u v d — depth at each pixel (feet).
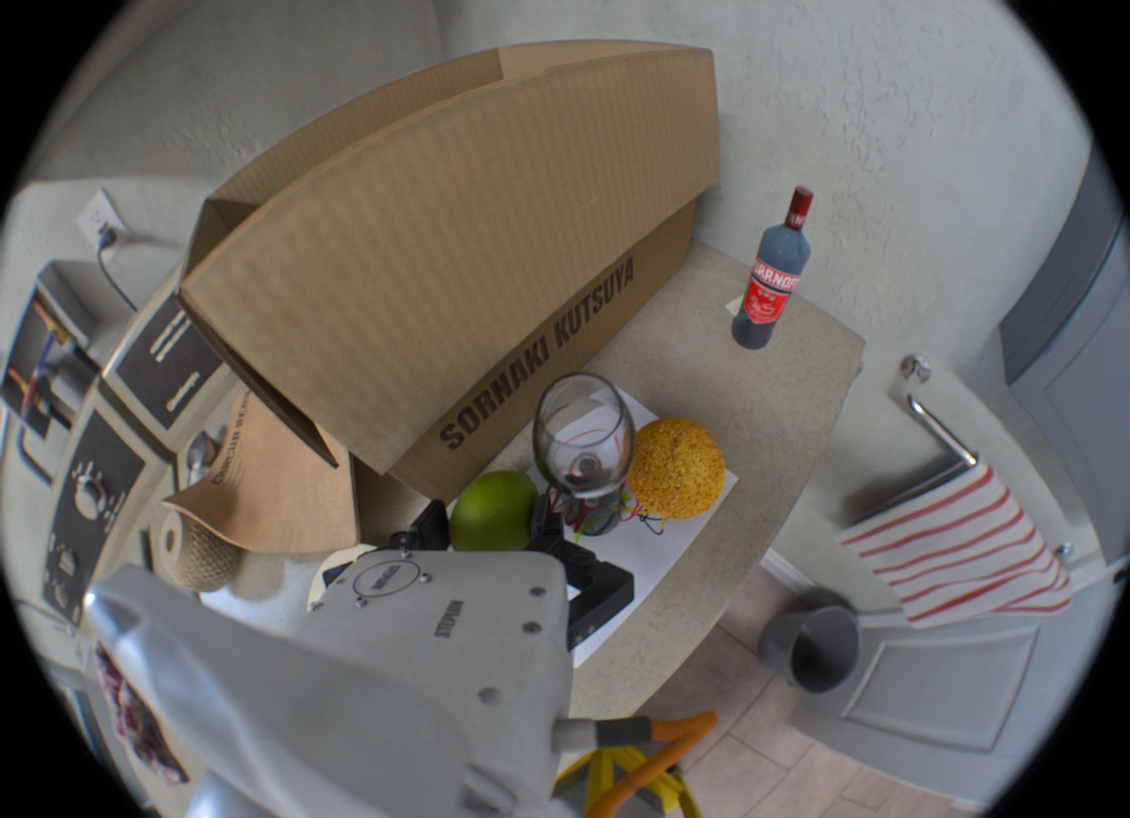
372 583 0.370
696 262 1.220
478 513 0.628
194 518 0.653
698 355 1.005
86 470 0.568
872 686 1.567
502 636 0.291
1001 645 0.578
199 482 0.823
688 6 0.652
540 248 0.531
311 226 0.280
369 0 0.912
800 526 2.264
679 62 0.520
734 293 1.123
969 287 0.599
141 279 0.895
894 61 0.362
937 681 0.947
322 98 1.196
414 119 0.299
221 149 0.940
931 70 0.287
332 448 0.789
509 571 0.405
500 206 0.441
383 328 0.401
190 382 1.009
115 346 0.692
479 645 0.276
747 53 0.682
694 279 1.172
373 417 0.443
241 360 0.322
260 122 1.022
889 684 1.400
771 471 0.803
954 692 0.721
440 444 0.691
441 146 0.338
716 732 2.321
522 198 0.460
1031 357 0.344
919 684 1.096
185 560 0.564
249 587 0.737
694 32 0.728
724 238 1.330
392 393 0.452
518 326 0.577
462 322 0.490
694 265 1.211
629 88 0.479
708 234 1.378
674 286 1.161
